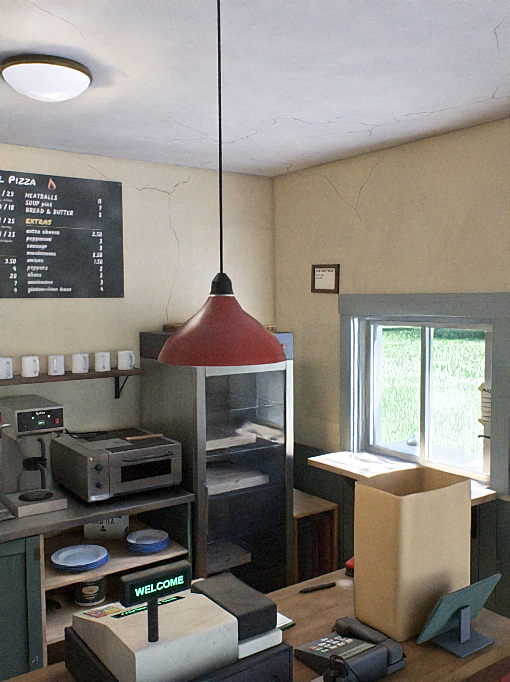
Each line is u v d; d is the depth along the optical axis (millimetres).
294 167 3839
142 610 1536
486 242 2912
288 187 4027
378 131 3015
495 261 2880
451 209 3056
